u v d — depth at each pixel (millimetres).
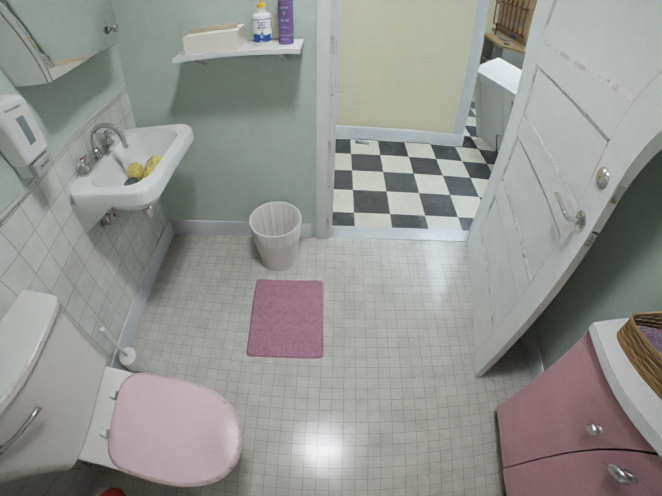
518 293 1141
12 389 563
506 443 1033
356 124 2754
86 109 1056
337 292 1751
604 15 653
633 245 797
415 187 2375
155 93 1362
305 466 1147
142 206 1123
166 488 1011
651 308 723
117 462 729
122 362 1278
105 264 1308
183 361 1453
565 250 836
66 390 742
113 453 745
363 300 1717
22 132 670
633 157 531
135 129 1307
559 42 852
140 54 1207
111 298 1349
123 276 1463
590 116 699
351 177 2441
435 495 1024
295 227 1821
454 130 2727
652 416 510
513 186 1355
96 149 1116
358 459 1168
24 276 785
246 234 2010
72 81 925
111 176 1182
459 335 1565
